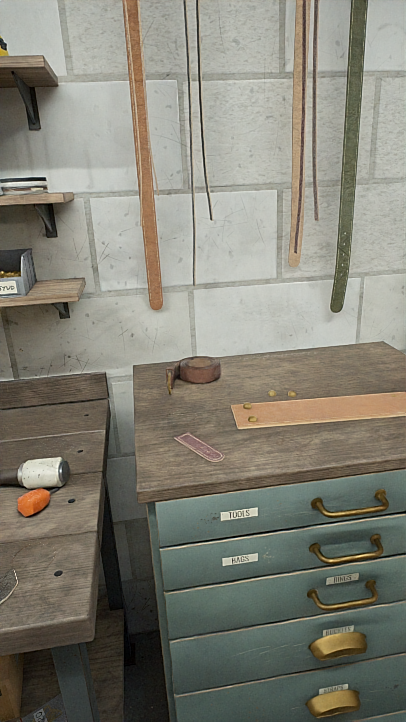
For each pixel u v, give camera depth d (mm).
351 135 1037
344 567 825
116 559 1303
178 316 1178
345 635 881
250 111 1037
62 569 670
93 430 1049
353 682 941
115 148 1021
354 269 1204
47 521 768
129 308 1151
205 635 834
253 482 730
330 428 850
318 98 1048
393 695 976
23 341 1140
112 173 1038
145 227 1058
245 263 1155
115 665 1207
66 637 600
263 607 830
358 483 764
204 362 1124
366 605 868
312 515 773
